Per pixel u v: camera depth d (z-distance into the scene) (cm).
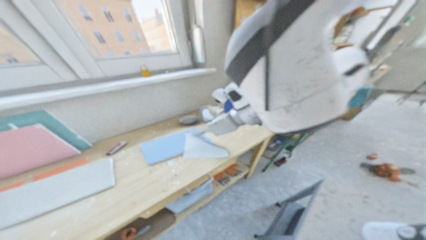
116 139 61.1
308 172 121.3
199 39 60.3
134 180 39.9
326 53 11.0
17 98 40.0
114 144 57.6
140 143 56.8
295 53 10.7
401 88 275.6
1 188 40.9
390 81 280.9
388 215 41.4
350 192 48.5
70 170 45.6
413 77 259.2
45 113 44.4
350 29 120.5
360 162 126.5
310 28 9.6
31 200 35.1
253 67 12.4
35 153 45.8
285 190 107.9
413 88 265.5
